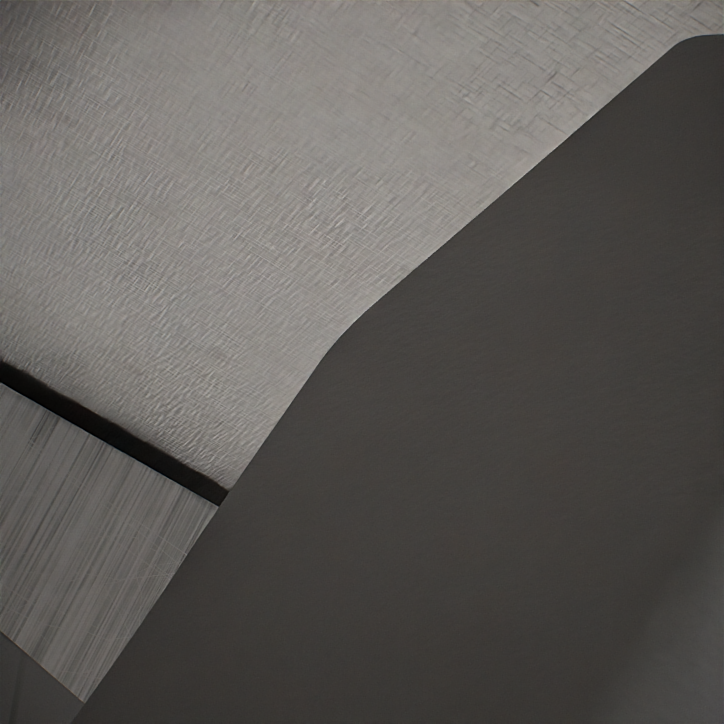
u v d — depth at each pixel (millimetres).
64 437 514
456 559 66
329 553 70
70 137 399
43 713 155
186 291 440
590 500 65
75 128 395
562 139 324
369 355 82
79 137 398
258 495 76
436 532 68
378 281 396
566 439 69
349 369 82
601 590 61
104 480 515
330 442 77
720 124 85
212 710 66
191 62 353
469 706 59
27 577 501
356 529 71
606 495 65
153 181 400
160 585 513
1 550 501
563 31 299
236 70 349
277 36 334
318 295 414
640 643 58
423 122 338
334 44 329
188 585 73
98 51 364
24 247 458
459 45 313
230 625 70
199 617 71
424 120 337
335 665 64
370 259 390
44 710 155
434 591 65
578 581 62
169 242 422
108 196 415
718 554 60
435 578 66
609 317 75
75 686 498
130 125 384
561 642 60
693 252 76
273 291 421
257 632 68
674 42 290
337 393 81
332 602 68
